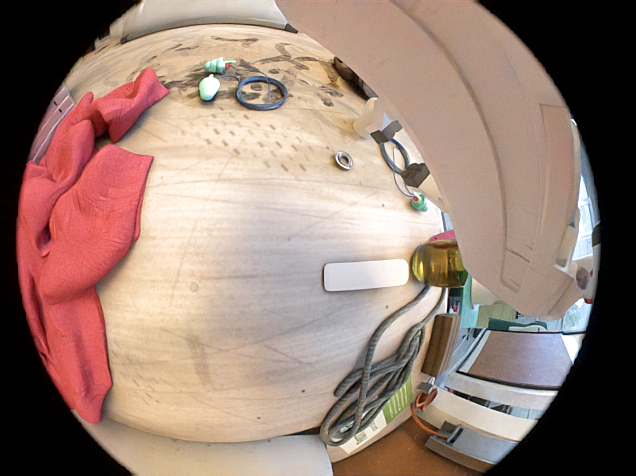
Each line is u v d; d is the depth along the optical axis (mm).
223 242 147
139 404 64
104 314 77
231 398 120
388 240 231
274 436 122
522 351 206
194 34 137
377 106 60
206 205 145
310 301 173
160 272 118
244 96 174
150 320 105
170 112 130
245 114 172
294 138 194
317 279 179
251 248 157
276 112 190
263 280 157
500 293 55
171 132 132
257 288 154
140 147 114
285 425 132
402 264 196
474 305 399
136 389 71
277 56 213
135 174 105
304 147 197
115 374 62
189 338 119
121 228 89
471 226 57
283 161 183
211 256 141
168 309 116
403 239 246
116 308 88
